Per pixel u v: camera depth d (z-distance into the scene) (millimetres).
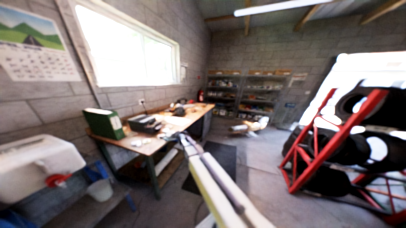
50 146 609
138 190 1251
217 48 3178
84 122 956
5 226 508
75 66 826
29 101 682
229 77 3405
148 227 943
